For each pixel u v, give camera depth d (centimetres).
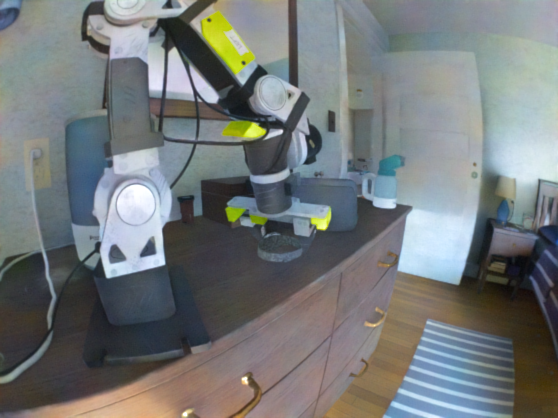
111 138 17.4
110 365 14.2
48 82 30.1
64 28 27.6
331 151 120.2
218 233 51.6
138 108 17.4
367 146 593.8
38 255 31.4
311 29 93.3
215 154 70.1
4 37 14.4
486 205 155.6
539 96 93.0
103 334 16.8
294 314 31.9
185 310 23.0
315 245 45.1
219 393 22.9
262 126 33.3
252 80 24.5
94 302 21.3
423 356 95.8
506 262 134.6
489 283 151.8
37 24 20.9
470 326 108.4
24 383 7.3
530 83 96.3
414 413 62.6
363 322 63.1
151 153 18.7
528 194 122.6
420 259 182.3
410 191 182.1
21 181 30.3
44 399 7.4
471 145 138.5
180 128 59.9
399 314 137.6
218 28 20.2
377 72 181.2
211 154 69.1
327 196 52.2
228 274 33.5
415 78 157.3
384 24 163.4
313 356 40.6
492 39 109.4
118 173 17.1
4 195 27.0
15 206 29.7
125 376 13.6
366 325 64.5
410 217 184.4
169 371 16.0
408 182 182.0
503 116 128.0
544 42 63.0
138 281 19.2
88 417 10.5
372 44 155.8
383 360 100.2
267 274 33.8
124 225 17.9
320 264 37.0
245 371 25.9
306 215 32.9
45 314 17.3
